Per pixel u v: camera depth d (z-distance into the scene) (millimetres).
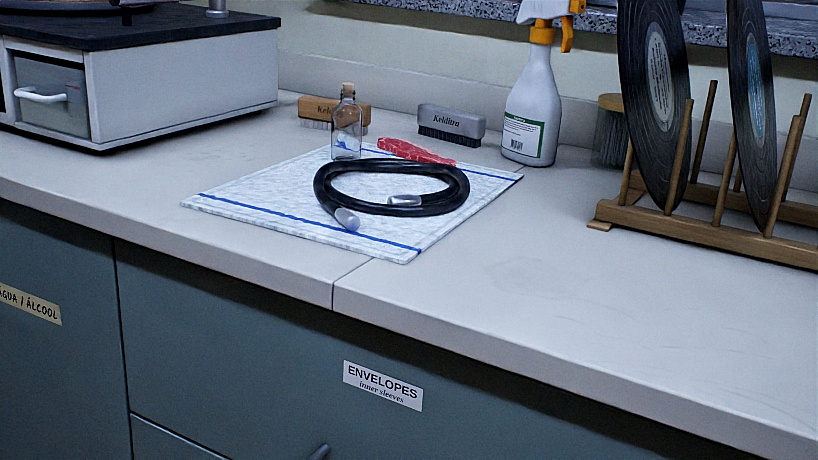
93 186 874
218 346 806
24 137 1035
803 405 545
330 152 1041
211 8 1140
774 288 727
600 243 806
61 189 859
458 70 1253
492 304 661
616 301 681
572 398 609
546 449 636
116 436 955
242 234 771
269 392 787
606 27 1091
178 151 1018
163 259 808
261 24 1156
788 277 753
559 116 1029
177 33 1017
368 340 698
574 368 586
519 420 641
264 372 782
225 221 800
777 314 677
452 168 927
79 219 840
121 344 893
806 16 1176
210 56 1085
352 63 1318
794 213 885
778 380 574
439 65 1267
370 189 908
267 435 809
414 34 1273
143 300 846
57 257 903
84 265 881
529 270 732
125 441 948
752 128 776
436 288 684
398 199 838
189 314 814
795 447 519
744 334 638
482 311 648
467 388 658
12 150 979
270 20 1172
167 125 1046
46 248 909
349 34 1336
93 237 857
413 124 1229
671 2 923
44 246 909
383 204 827
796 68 1009
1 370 1048
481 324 627
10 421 1078
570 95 1172
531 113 1024
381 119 1247
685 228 812
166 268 810
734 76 704
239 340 786
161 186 888
